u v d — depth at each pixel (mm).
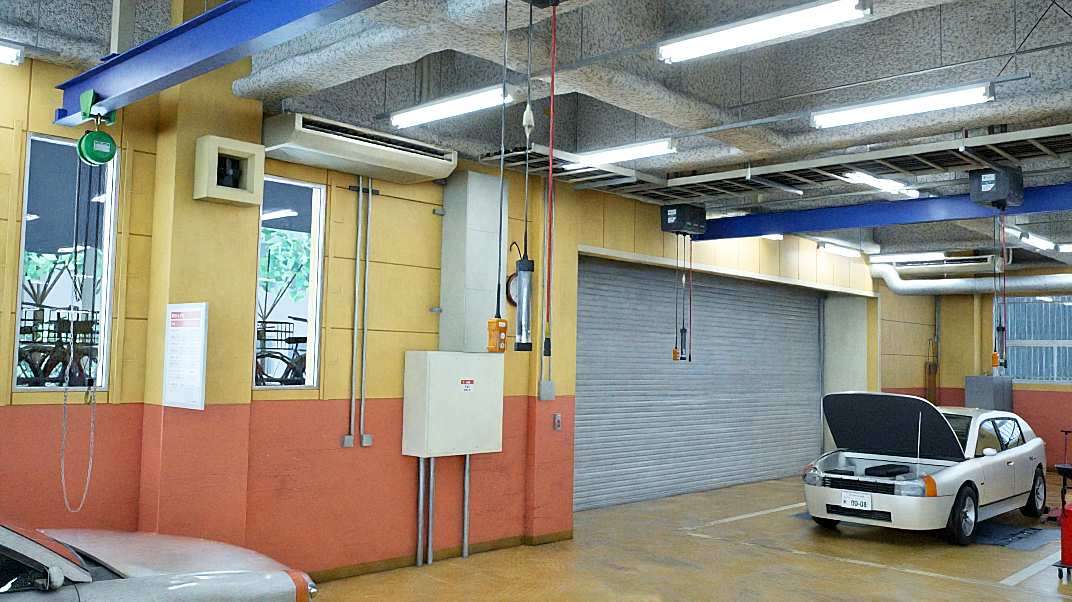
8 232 5971
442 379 8241
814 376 16455
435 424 8166
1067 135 7022
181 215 6532
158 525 6342
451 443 8296
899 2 5786
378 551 8065
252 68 6974
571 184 9929
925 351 17562
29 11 5992
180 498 6463
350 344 7919
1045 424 17150
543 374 9472
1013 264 17471
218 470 6678
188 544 4923
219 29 4729
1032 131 6990
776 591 7669
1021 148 7454
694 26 6899
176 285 6490
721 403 14156
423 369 8154
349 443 7821
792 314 16006
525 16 5163
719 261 12282
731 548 9421
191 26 4906
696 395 13681
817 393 16520
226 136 6803
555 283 9692
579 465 11648
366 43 5755
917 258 15058
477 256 8571
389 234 8262
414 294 8452
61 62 6189
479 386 8570
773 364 15410
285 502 7409
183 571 4302
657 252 11255
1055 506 12768
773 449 15254
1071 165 8733
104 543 4659
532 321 9533
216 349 6696
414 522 8368
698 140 8889
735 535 10141
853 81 7856
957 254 17999
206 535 6595
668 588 7697
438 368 8211
